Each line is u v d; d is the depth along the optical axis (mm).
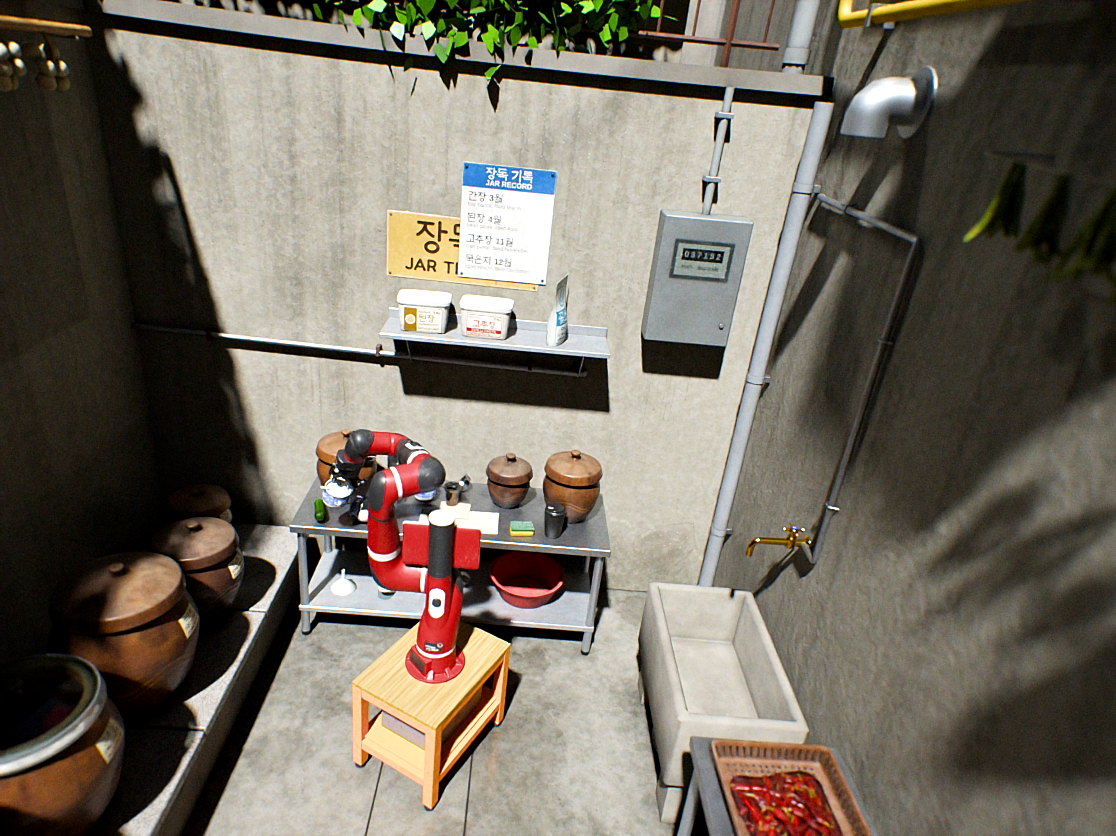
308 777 2602
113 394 2988
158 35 2655
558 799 2617
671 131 2783
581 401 3264
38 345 2512
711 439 3347
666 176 2852
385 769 2657
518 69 2693
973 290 1762
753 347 3155
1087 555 1367
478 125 2773
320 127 2778
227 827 2420
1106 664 1312
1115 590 1305
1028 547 1511
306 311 3086
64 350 2652
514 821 2526
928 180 2005
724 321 2972
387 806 2530
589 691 3083
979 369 1711
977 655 1637
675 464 3403
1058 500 1444
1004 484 1594
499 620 3183
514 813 2552
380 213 2912
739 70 2670
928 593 1830
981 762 1603
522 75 2701
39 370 2527
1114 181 1393
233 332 3127
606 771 2740
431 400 3262
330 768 2641
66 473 2725
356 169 2842
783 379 2906
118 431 3049
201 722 2456
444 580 2410
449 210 2907
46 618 2693
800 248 2858
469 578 3373
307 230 2942
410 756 2539
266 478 3436
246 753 2667
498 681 2770
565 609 3290
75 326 2704
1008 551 1566
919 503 1899
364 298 3061
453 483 3201
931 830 1759
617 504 3498
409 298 2907
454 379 3219
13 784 1815
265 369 3199
